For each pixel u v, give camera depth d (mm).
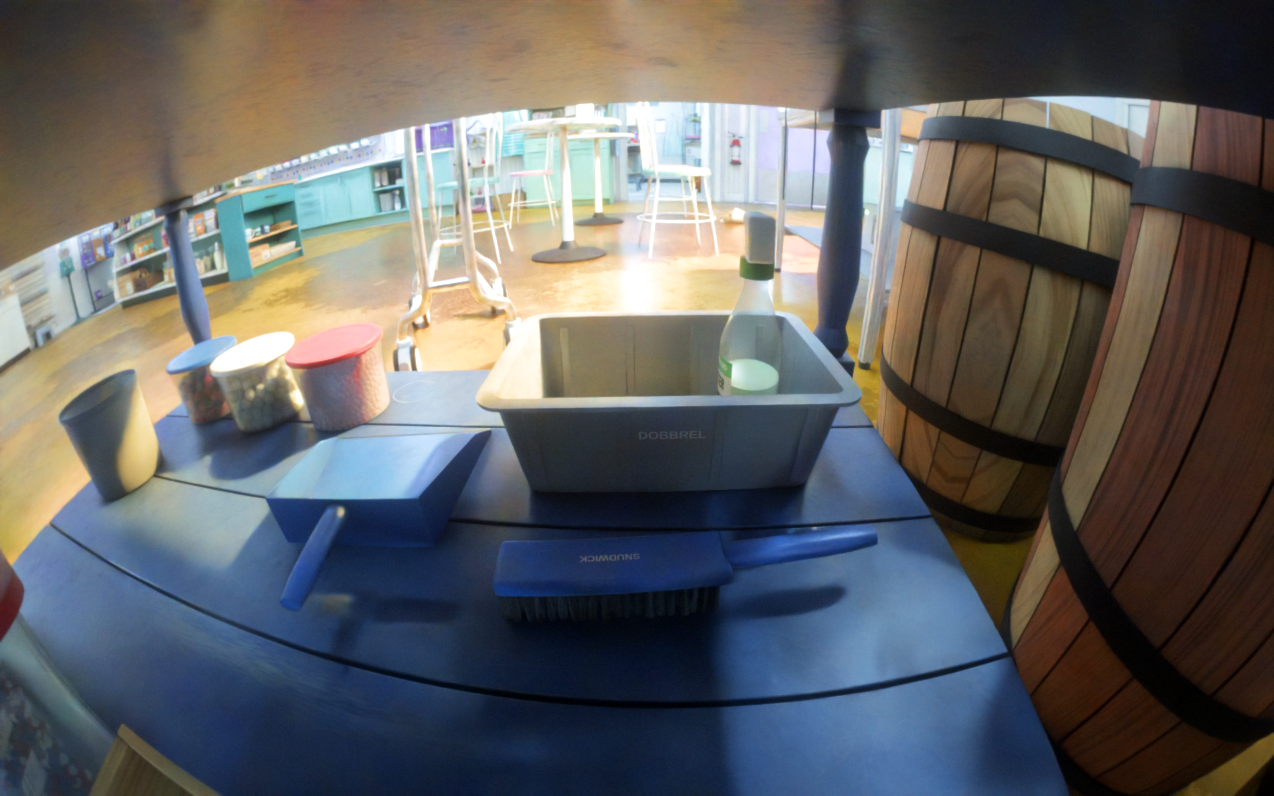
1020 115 399
